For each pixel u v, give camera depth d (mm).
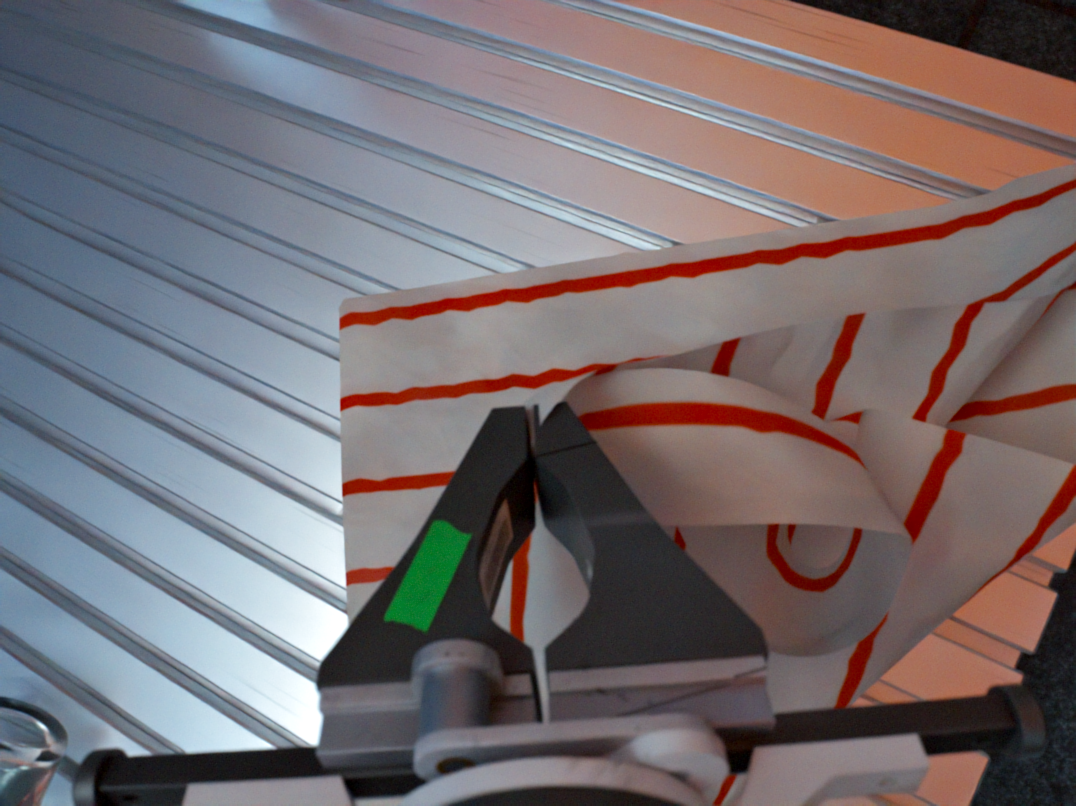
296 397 408
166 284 437
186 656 397
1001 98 357
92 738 401
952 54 365
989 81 359
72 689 413
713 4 395
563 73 420
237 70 452
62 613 417
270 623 390
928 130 362
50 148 486
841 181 366
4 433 444
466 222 404
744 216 374
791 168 373
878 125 367
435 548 169
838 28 379
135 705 399
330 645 382
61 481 431
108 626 420
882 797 331
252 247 430
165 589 407
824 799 138
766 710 137
